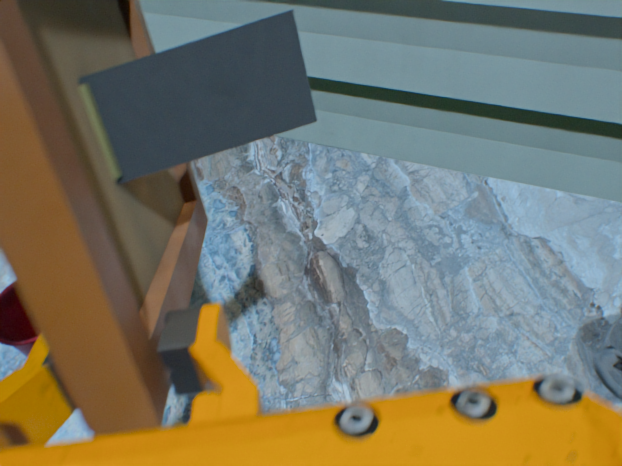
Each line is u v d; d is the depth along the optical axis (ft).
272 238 2.164
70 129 0.435
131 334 0.392
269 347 1.866
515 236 2.035
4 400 0.384
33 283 0.352
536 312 1.833
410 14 2.342
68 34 0.493
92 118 0.494
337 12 2.473
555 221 2.057
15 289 1.848
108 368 0.381
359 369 1.779
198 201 0.865
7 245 0.341
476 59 2.389
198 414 0.348
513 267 1.953
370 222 2.157
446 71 2.488
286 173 2.383
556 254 1.966
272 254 2.114
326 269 2.041
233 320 1.949
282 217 2.227
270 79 0.731
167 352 0.417
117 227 0.490
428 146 2.899
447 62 2.453
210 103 0.632
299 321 1.916
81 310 0.363
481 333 1.808
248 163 2.450
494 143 2.722
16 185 0.329
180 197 0.834
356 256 2.062
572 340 1.757
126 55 0.711
